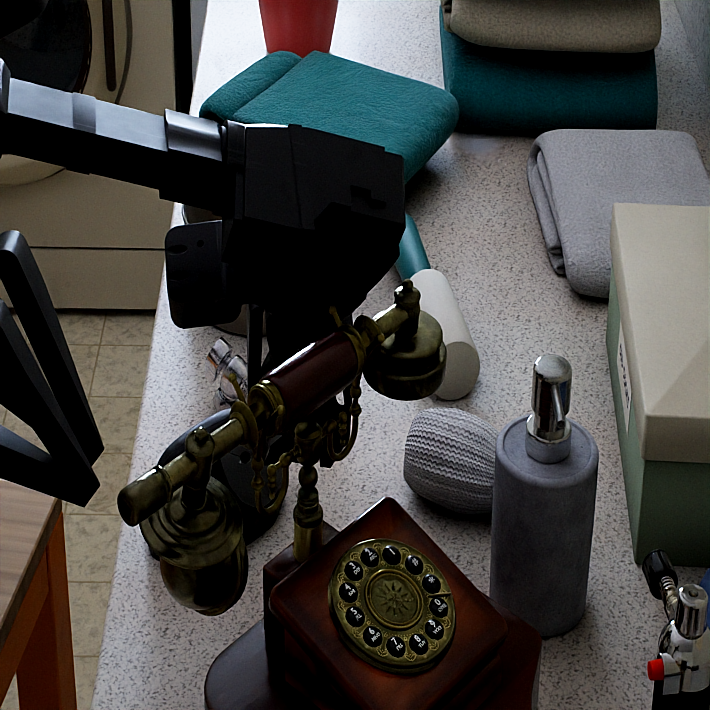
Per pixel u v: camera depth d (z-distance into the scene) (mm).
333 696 979
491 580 1156
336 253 1034
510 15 1671
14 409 665
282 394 953
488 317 1449
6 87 954
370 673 956
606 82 1693
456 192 1619
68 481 638
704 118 1750
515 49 1710
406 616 981
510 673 1018
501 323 1442
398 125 1596
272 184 973
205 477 923
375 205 996
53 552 1242
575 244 1467
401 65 1839
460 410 1244
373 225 995
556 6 1676
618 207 1368
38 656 1273
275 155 984
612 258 1365
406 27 1917
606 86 1691
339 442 1059
